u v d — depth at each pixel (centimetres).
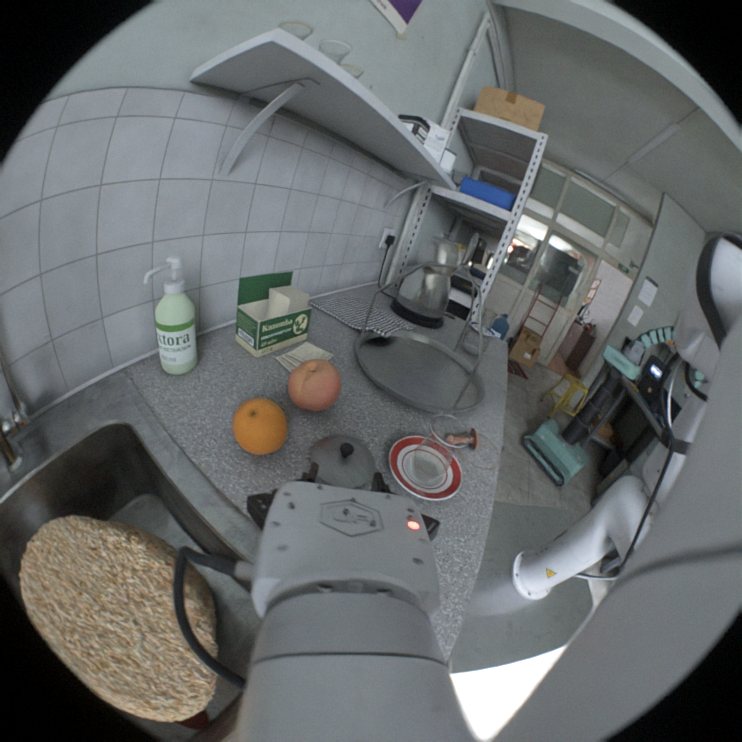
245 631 21.7
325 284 80.8
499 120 76.4
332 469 31.4
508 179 152.4
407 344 69.8
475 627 30.6
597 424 209.6
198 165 27.3
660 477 19.7
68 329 19.4
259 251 50.8
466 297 117.8
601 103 85.9
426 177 75.3
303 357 48.3
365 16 22.2
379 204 82.4
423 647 5.5
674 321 179.8
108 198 17.2
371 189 73.3
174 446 26.1
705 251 7.3
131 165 17.4
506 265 373.2
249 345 46.6
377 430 41.6
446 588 22.9
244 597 26.3
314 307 72.8
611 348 138.7
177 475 23.6
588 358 410.2
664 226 148.9
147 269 29.7
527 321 382.3
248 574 9.9
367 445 38.4
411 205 101.5
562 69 74.5
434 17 30.9
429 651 5.4
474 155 138.0
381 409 46.0
